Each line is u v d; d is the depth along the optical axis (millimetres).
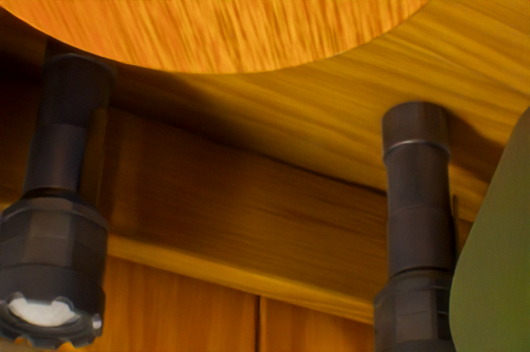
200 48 215
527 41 409
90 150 373
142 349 429
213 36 211
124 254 433
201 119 459
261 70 220
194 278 458
